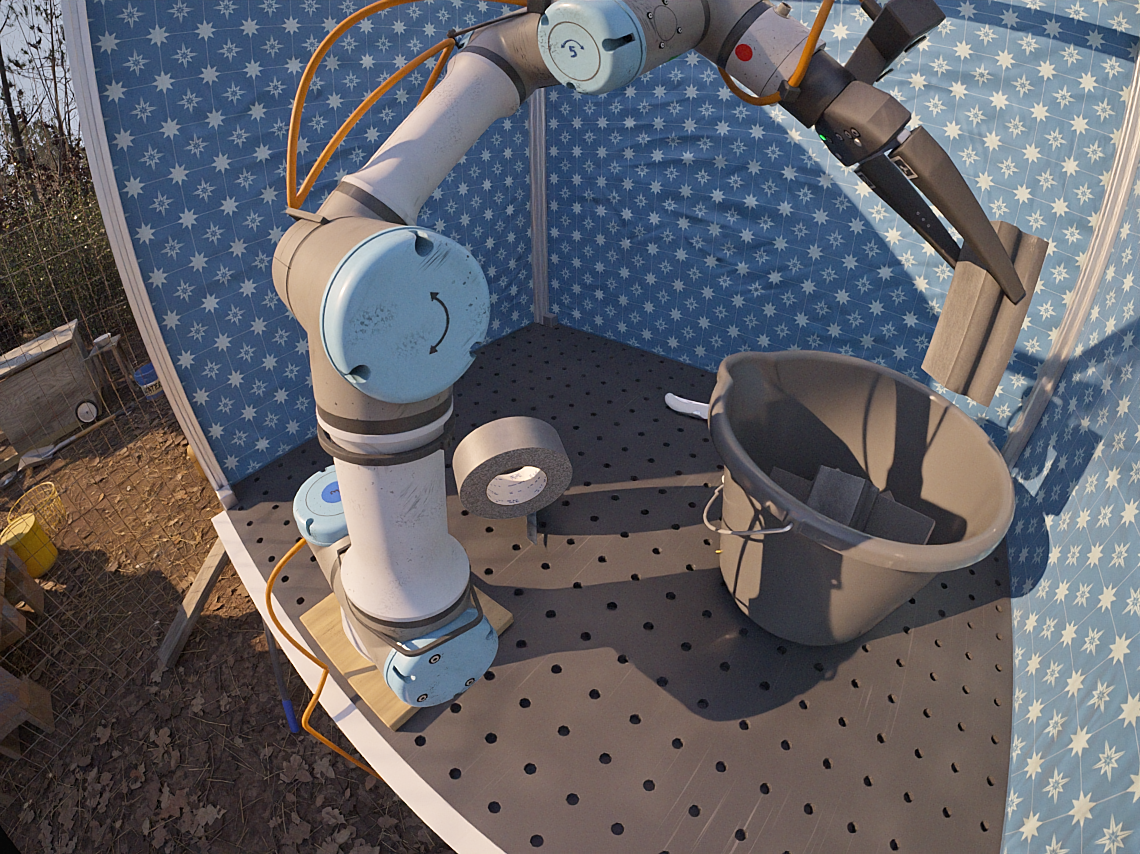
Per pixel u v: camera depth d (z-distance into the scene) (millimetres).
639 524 628
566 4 173
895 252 641
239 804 758
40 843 421
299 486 666
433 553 256
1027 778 238
